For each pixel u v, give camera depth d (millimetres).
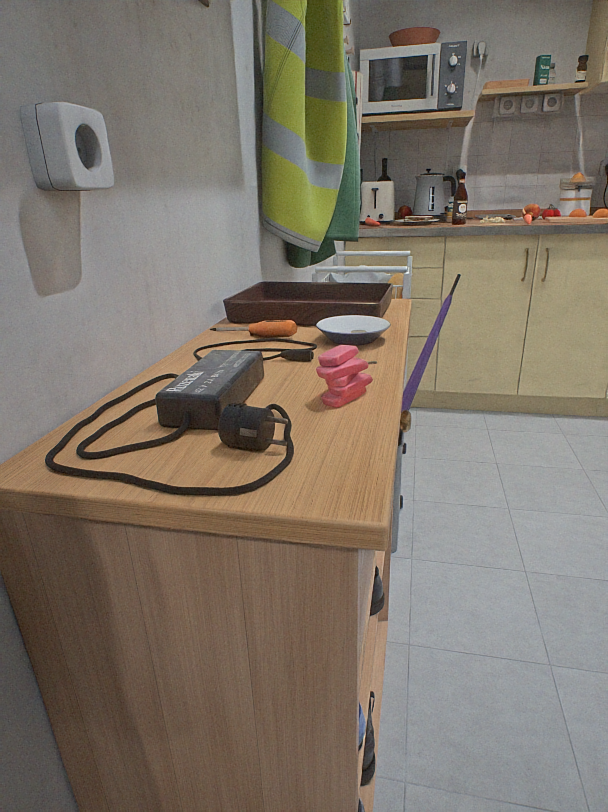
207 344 760
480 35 2423
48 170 455
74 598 436
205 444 456
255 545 372
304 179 1070
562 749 1035
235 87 934
